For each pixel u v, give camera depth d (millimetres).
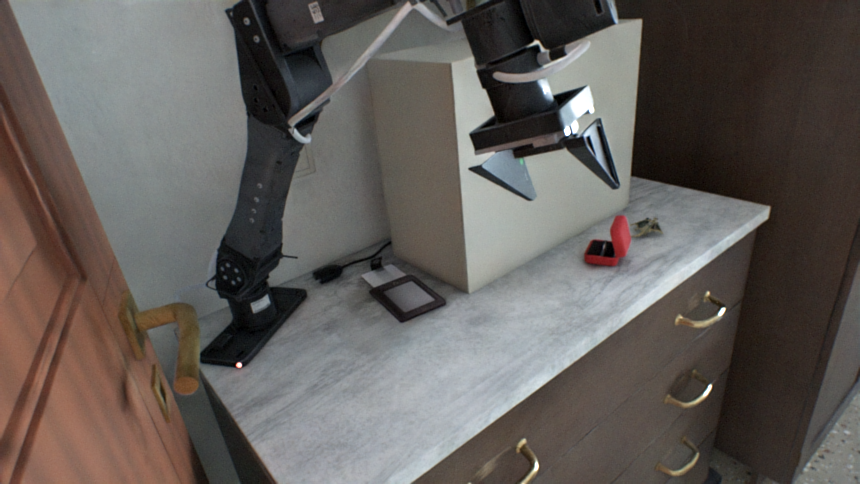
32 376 289
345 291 856
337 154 916
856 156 951
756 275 1169
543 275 837
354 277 894
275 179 626
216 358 712
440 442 556
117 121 696
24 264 316
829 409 1360
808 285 1092
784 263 1113
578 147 455
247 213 657
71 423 304
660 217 979
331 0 492
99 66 666
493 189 773
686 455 1139
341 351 714
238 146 805
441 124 713
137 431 426
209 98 759
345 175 939
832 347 1100
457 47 791
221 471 960
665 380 932
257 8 512
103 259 473
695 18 1079
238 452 815
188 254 806
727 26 1039
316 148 888
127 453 386
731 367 1298
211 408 909
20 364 287
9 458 238
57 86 646
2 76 354
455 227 773
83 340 363
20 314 304
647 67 1194
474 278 805
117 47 672
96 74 667
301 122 601
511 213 815
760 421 1289
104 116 685
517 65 458
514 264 858
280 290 860
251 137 598
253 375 688
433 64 682
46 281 357
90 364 363
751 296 1195
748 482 1410
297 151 633
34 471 247
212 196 803
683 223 947
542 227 877
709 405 1135
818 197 1021
